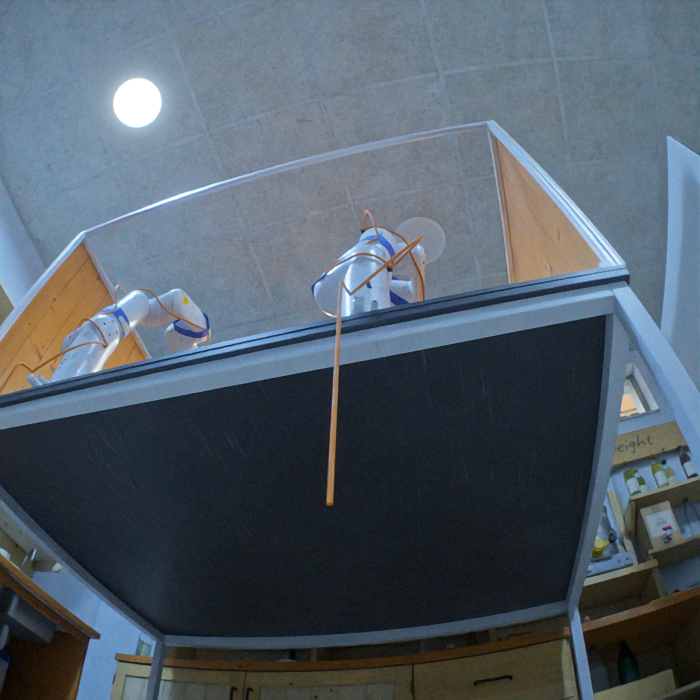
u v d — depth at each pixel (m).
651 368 0.622
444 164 2.551
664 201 2.559
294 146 2.515
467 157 2.518
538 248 1.363
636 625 1.505
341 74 2.269
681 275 1.444
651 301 2.999
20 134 2.384
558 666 1.419
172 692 1.675
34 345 1.461
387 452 0.996
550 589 1.394
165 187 2.651
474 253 2.868
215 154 2.537
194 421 0.959
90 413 0.959
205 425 0.965
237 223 2.793
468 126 1.521
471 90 2.288
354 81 2.291
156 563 1.328
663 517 2.058
